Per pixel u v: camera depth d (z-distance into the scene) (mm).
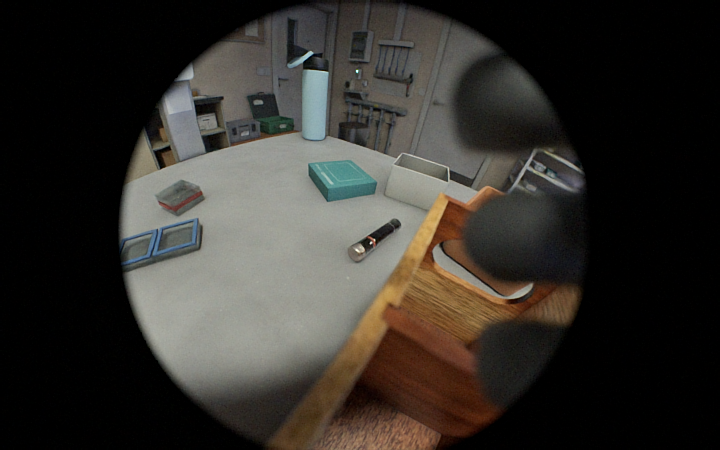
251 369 117
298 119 2568
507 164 1892
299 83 2239
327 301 171
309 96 448
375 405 107
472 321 129
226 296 157
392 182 315
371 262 214
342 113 2792
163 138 1014
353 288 185
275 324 147
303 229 240
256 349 129
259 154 414
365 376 88
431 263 124
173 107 286
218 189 284
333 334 149
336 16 1902
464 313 130
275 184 317
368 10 1695
